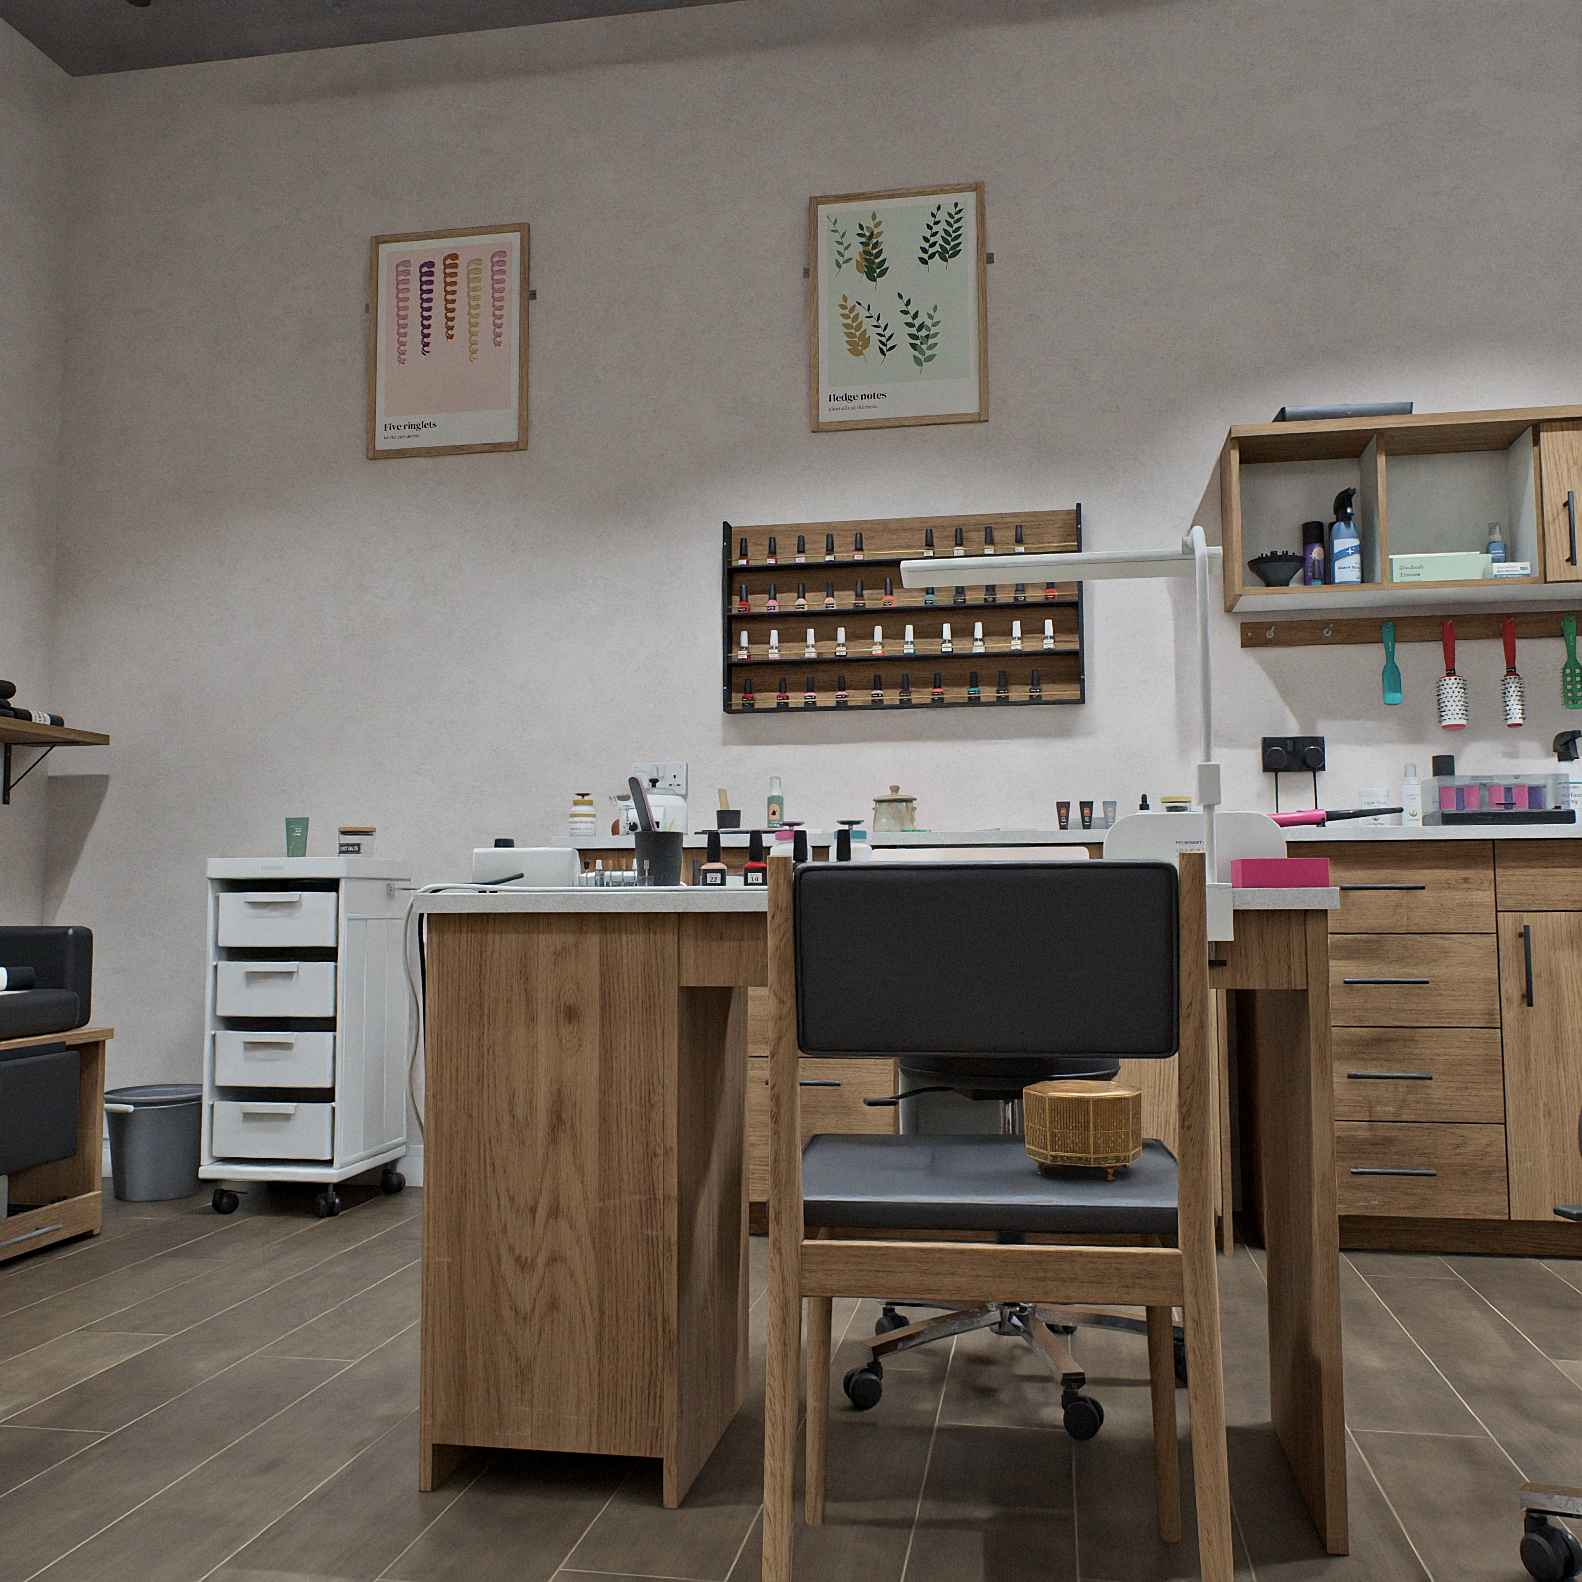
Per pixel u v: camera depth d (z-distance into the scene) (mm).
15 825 4077
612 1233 1860
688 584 3922
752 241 3965
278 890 3920
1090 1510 1809
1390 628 3546
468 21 4112
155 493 4223
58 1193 3369
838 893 1380
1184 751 3662
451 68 4163
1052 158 3838
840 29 3968
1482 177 3644
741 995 2251
